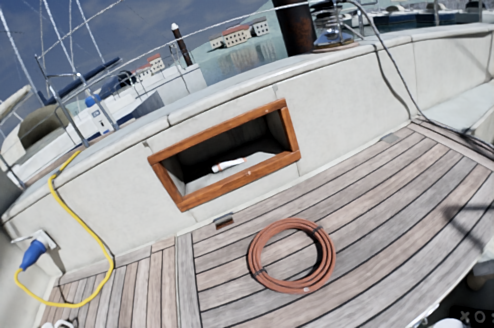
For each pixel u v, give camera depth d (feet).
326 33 1.913
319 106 1.914
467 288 1.351
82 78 2.551
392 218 1.346
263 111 1.765
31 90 8.813
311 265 1.308
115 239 1.911
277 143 2.389
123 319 1.255
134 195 1.785
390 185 1.605
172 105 2.000
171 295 1.395
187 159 2.494
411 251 1.077
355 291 1.038
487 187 1.088
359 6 1.587
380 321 0.826
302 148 2.047
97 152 1.606
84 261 1.916
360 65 1.848
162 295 1.410
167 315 1.246
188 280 1.489
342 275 1.165
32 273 1.619
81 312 1.343
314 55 1.950
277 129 2.210
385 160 1.876
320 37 1.981
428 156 1.670
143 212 1.876
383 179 1.693
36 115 10.340
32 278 1.581
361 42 2.038
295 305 1.103
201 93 1.965
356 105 2.018
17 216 1.468
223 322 1.127
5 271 1.245
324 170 2.146
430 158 1.639
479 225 0.925
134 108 9.223
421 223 1.197
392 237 1.225
